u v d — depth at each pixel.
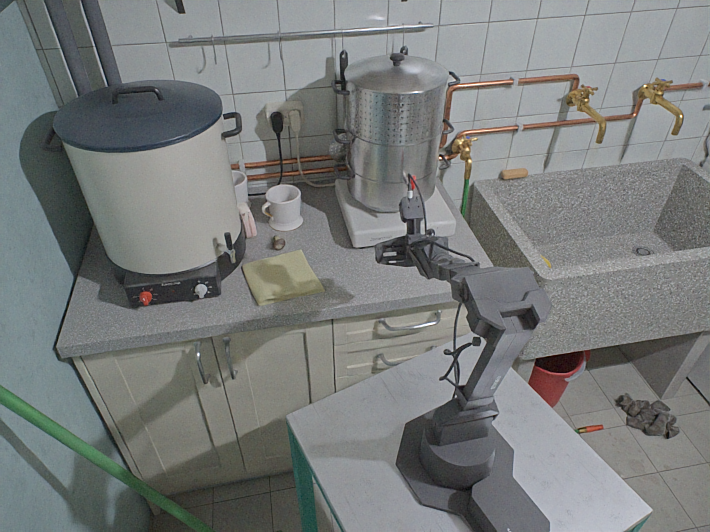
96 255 1.478
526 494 0.865
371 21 1.495
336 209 1.650
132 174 1.111
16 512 1.001
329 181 1.779
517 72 1.681
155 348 1.339
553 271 1.527
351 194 1.525
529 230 2.059
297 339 1.433
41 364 1.174
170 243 1.237
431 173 1.454
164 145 1.089
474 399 0.799
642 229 2.177
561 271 1.527
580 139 1.892
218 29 1.431
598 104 1.815
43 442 1.138
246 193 1.621
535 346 1.698
